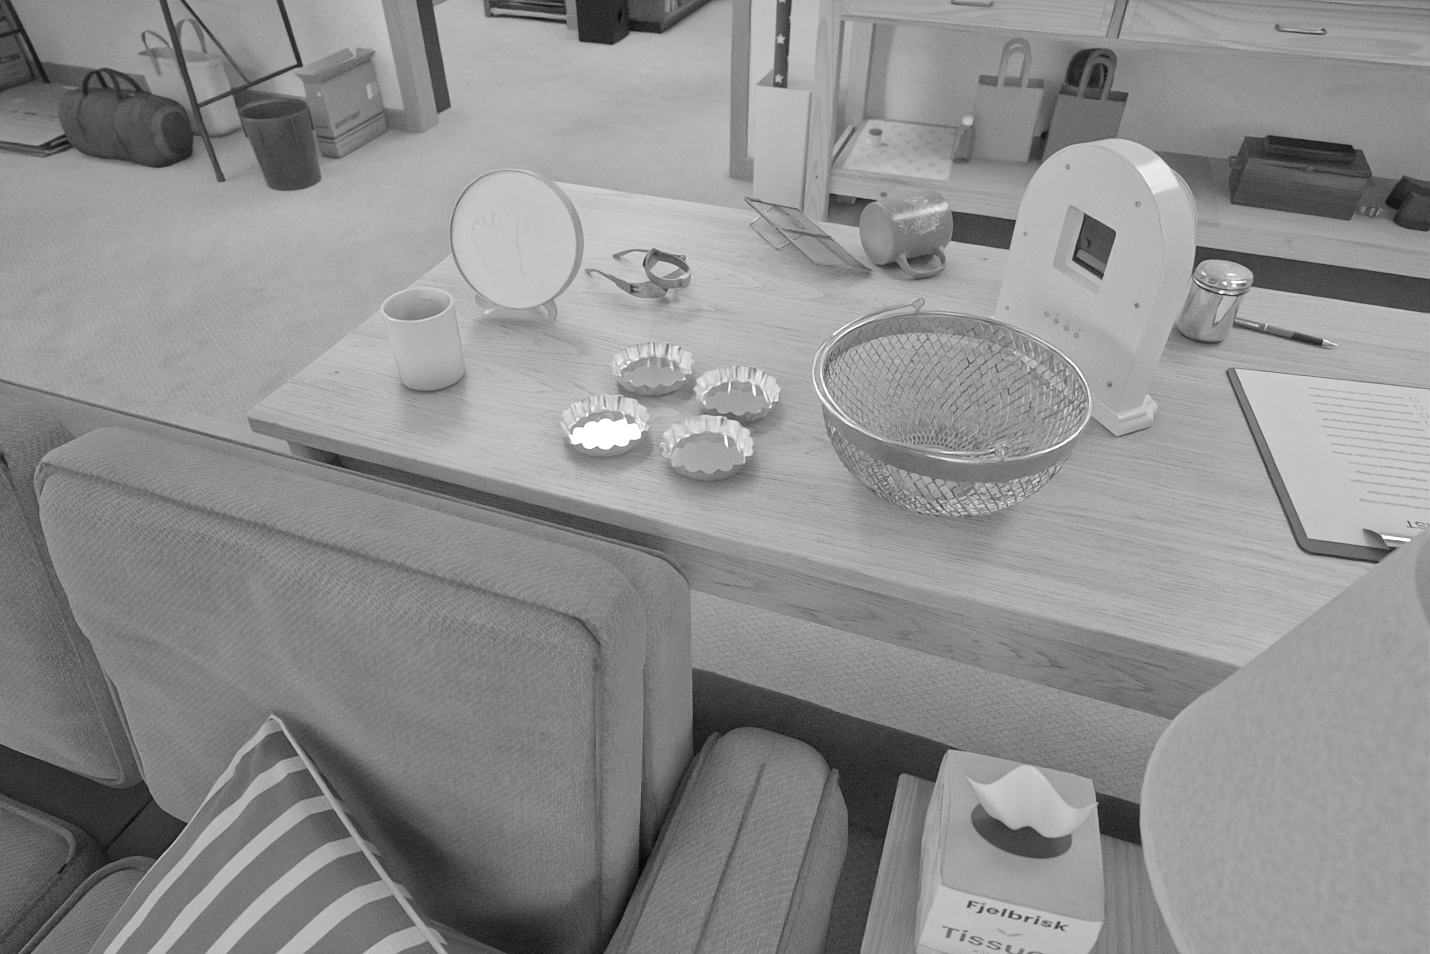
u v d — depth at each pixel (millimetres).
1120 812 1285
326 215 3184
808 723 1396
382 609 676
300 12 3679
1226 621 778
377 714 726
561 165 3547
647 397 1034
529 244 1119
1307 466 934
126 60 4145
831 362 905
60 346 2515
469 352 1108
